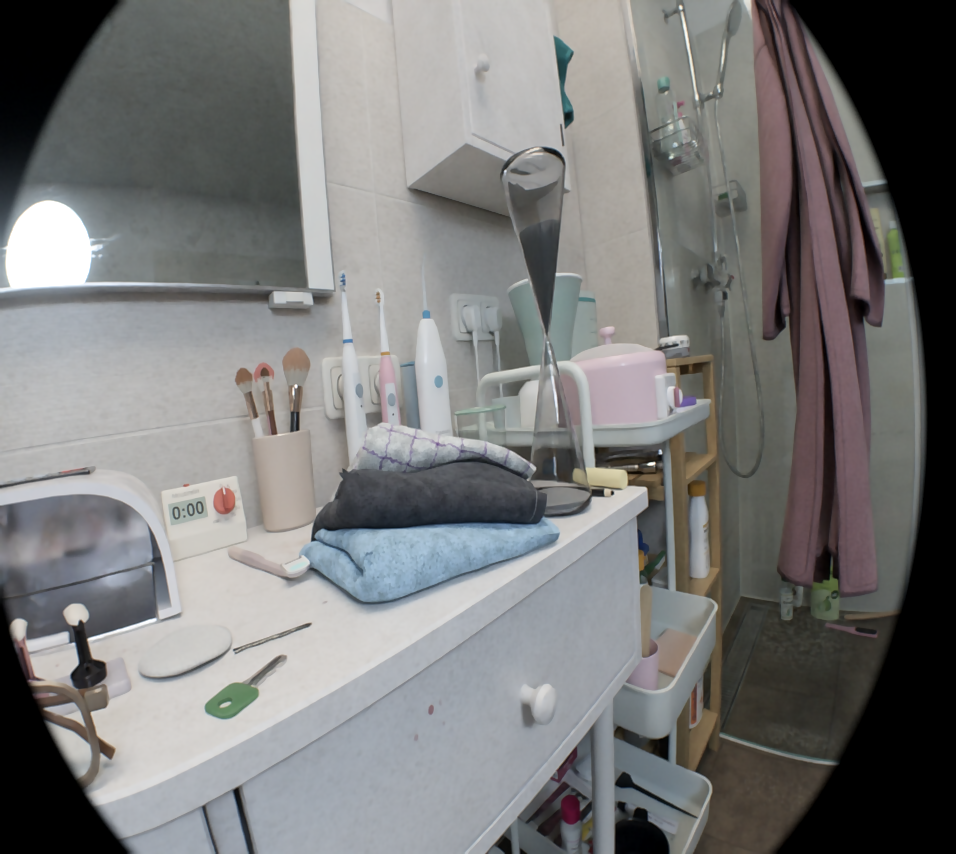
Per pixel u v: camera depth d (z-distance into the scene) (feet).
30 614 0.948
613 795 1.609
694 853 2.560
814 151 2.347
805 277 2.484
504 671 1.021
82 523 1.223
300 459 1.651
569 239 3.896
